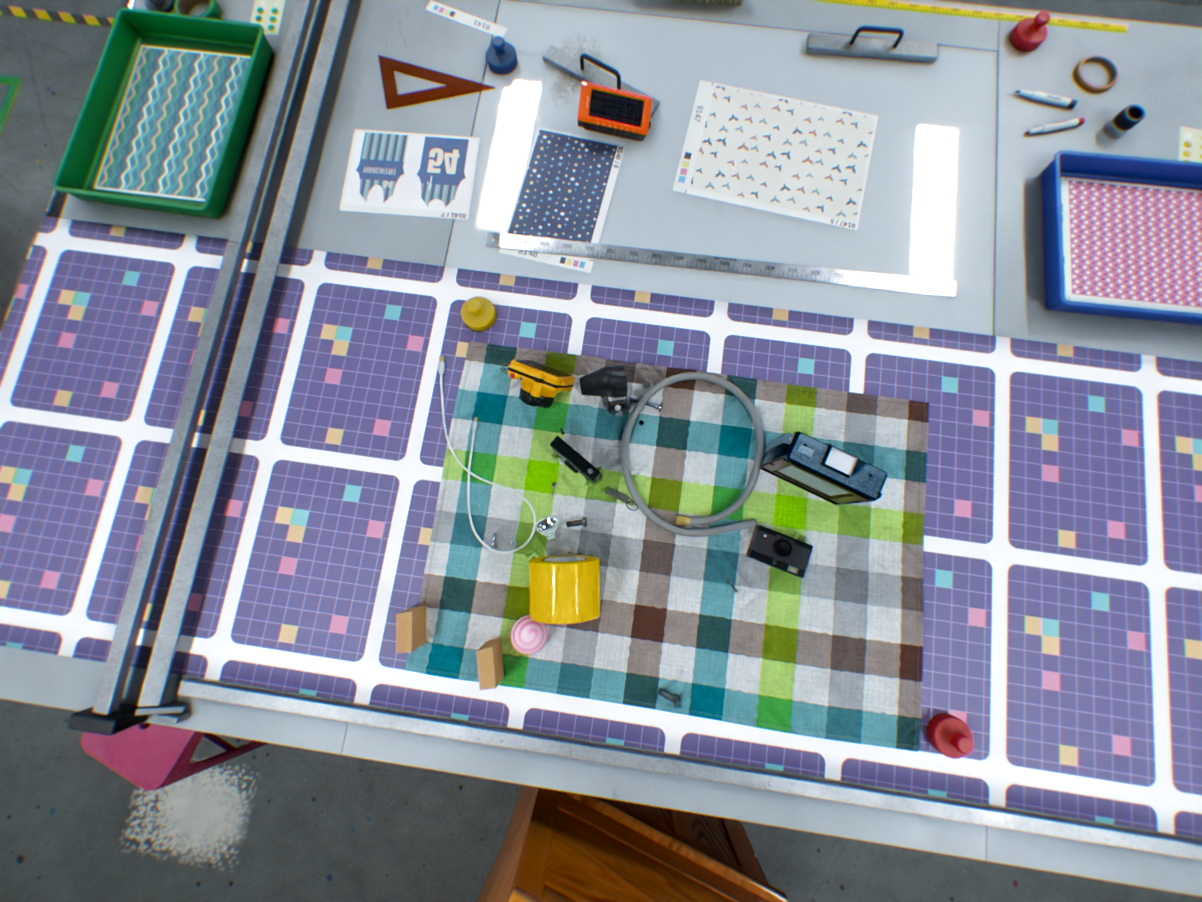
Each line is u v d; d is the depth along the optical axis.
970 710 0.894
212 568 0.954
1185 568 0.929
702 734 0.894
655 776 0.884
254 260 1.059
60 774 1.714
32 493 0.983
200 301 1.046
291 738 0.903
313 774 1.703
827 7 1.144
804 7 1.144
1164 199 1.045
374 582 0.946
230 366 1.021
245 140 1.108
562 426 0.989
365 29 1.152
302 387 1.011
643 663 0.914
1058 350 1.001
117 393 1.015
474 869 1.648
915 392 0.991
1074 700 0.894
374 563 0.952
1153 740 0.881
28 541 0.968
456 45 1.141
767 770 0.883
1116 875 0.848
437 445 0.988
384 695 0.912
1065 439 0.972
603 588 0.937
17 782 1.712
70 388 1.018
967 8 1.137
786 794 0.876
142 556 0.905
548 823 0.950
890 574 0.934
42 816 1.693
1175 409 0.978
